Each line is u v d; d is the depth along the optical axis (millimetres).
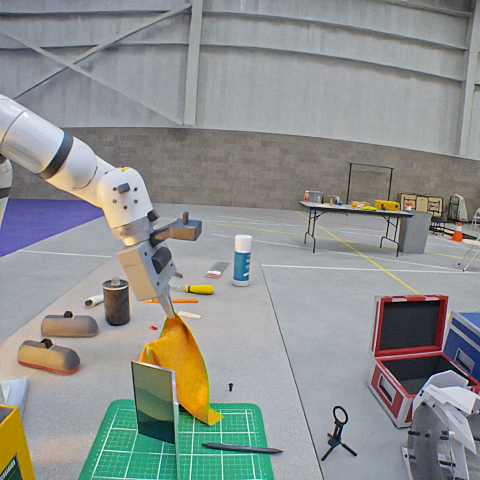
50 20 8750
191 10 8744
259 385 656
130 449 455
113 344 765
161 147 9787
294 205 10343
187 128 9683
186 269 1410
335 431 1234
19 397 515
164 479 408
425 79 9613
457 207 9872
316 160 10033
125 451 450
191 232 476
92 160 434
